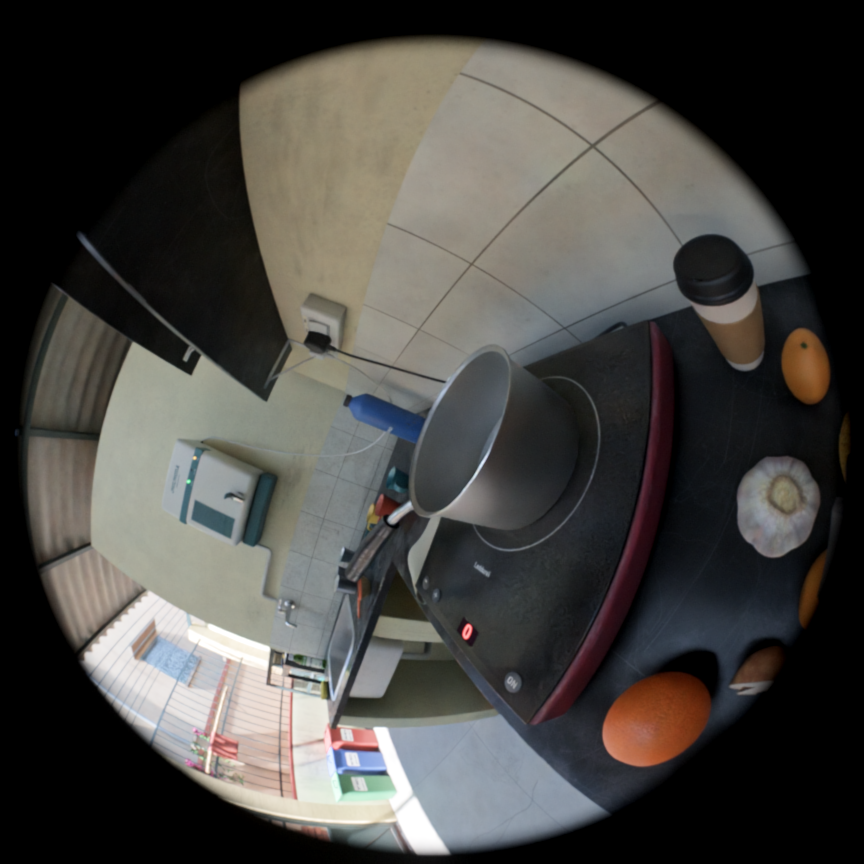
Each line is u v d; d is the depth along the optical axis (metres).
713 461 0.128
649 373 0.155
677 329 0.180
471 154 0.122
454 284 0.308
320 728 1.542
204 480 0.757
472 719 0.811
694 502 0.135
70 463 0.485
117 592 0.827
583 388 0.221
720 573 0.092
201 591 0.837
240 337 0.411
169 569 0.775
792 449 0.059
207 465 0.765
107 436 0.645
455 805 0.458
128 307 0.245
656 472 0.143
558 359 0.270
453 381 0.303
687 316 0.168
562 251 0.197
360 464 1.156
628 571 0.131
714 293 0.075
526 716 0.116
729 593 0.078
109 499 0.636
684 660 0.081
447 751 0.886
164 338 0.429
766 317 0.076
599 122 0.051
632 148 0.058
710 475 0.128
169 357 0.486
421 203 0.191
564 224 0.164
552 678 0.124
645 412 0.152
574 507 0.186
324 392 1.113
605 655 0.141
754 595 0.058
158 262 0.122
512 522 0.218
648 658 0.108
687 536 0.131
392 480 0.744
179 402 0.850
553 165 0.109
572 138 0.076
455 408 0.324
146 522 0.744
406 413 0.795
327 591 1.073
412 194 0.181
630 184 0.091
